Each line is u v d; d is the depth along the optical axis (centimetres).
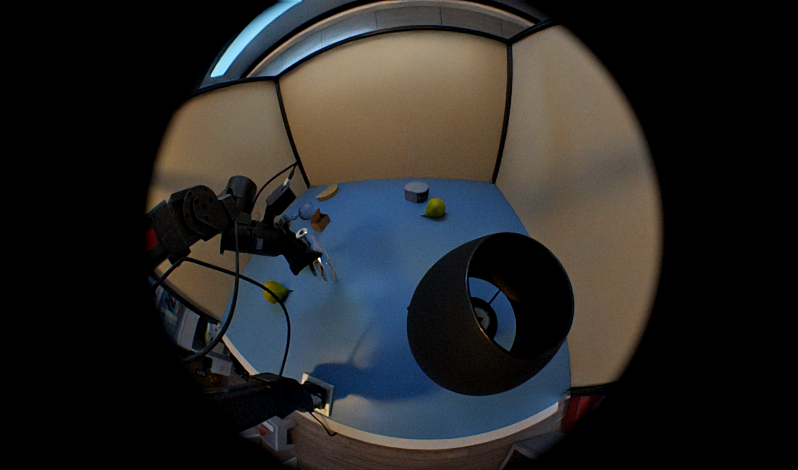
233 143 25.6
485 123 49.7
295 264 17.5
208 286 18.7
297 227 54.7
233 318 22.8
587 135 10.8
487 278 20.6
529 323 12.9
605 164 8.4
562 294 7.4
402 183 72.7
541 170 32.6
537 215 37.5
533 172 37.0
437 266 12.8
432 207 47.9
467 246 11.1
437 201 47.5
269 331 23.9
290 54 35.0
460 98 43.8
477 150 60.3
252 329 22.7
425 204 58.2
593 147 10.4
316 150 66.3
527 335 12.0
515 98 33.4
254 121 31.7
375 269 38.8
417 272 37.3
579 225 19.4
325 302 32.0
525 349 10.6
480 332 5.9
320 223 49.9
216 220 7.6
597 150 9.5
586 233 17.0
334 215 57.9
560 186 25.2
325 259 41.9
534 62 13.2
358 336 26.3
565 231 24.6
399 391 17.7
